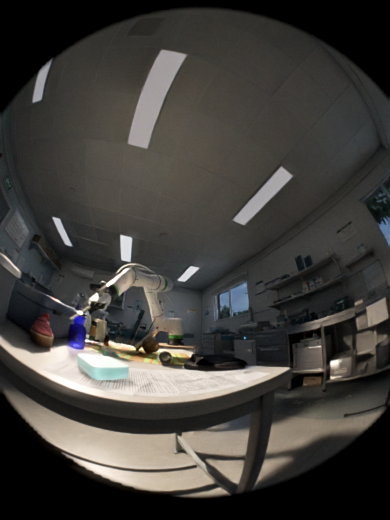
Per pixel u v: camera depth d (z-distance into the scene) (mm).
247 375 234
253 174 1632
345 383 567
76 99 560
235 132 1192
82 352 247
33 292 201
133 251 3211
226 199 2007
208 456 255
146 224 2452
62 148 1022
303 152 1242
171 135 1235
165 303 4698
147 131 1155
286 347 1411
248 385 176
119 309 3912
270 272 2748
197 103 934
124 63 409
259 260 3132
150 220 2371
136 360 338
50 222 2160
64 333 303
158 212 2222
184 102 924
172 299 4877
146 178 1690
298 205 1981
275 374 204
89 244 2951
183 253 3270
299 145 1180
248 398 155
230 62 516
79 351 244
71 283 3461
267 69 507
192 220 2387
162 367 311
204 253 3263
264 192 1841
